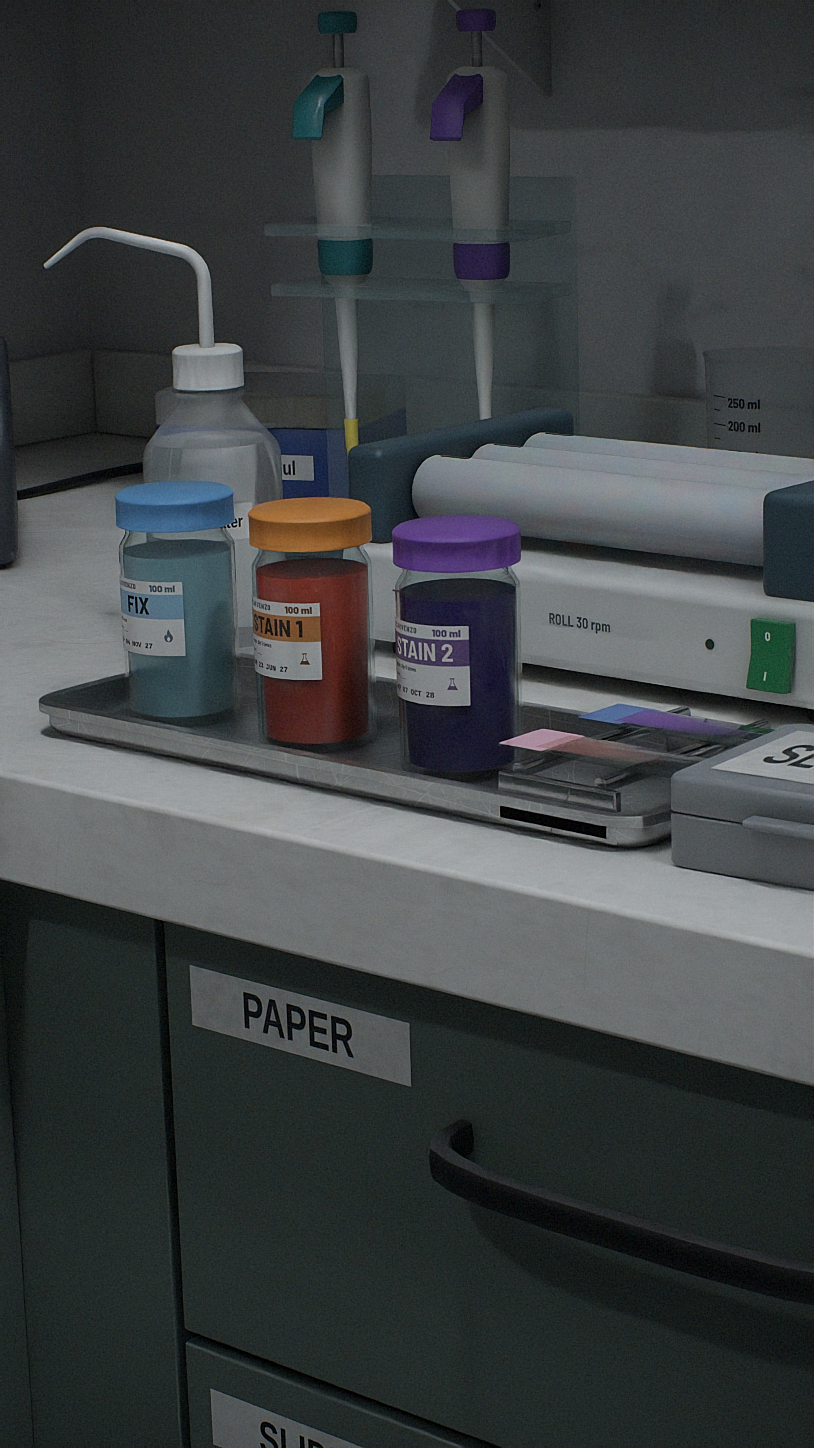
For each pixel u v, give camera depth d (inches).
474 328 60.20
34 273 77.89
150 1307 47.89
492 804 42.61
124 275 78.38
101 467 73.97
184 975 45.78
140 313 78.28
